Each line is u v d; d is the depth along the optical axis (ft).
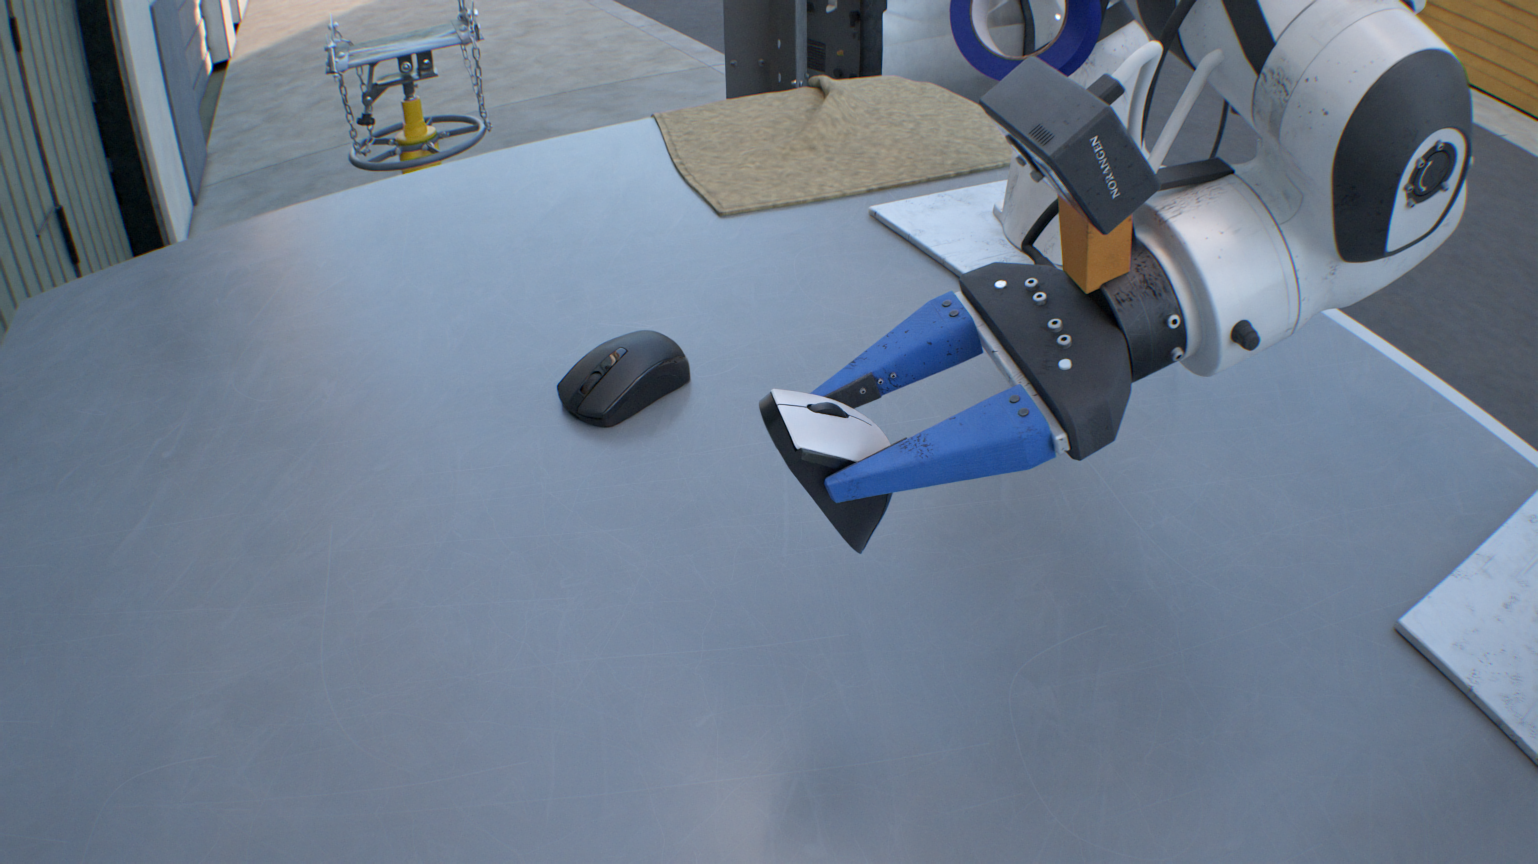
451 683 1.724
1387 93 0.956
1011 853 1.433
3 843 1.310
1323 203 1.135
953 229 3.140
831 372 2.522
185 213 10.087
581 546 2.021
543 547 2.018
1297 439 2.273
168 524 2.066
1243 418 2.347
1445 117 0.956
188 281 3.122
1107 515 2.068
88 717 1.586
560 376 2.529
